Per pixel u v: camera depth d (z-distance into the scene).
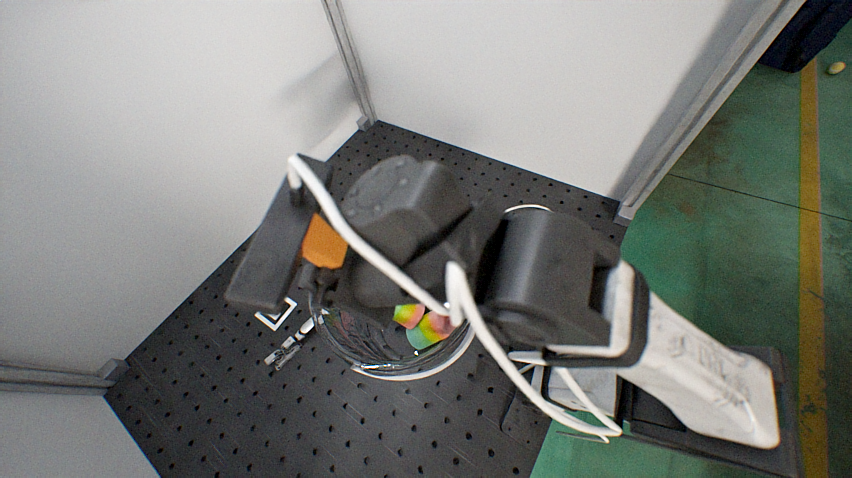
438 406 0.647
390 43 0.864
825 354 1.189
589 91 0.668
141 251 0.724
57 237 0.593
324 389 0.694
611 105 0.665
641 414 0.293
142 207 0.689
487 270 0.204
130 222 0.682
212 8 0.645
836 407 1.102
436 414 0.640
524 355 0.259
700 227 1.529
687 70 0.547
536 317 0.164
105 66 0.552
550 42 0.635
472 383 0.662
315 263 0.239
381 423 0.644
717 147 1.772
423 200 0.154
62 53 0.506
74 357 0.700
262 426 0.671
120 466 0.606
